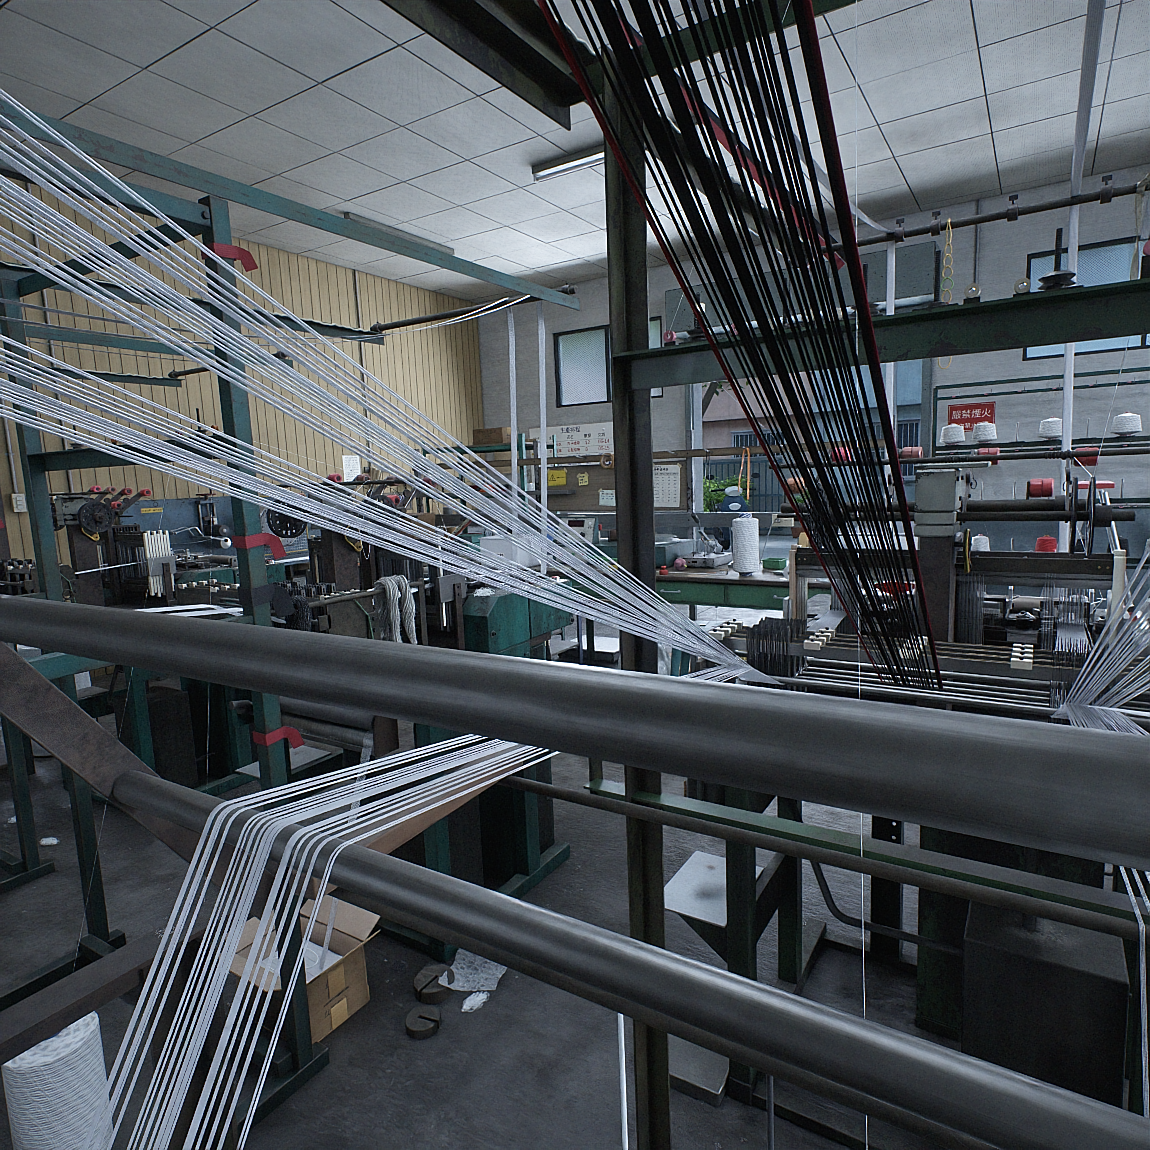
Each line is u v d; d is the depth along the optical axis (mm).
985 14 3591
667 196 5747
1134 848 114
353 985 1905
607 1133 1536
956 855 1684
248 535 1516
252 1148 1537
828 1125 1502
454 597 2164
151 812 477
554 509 5235
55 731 470
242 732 3383
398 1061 1747
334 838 401
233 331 378
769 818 1002
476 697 183
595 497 5042
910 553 484
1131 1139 209
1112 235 5706
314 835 404
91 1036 1484
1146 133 5010
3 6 3270
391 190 5421
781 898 1809
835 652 1087
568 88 997
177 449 358
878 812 137
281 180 5176
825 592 3546
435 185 5359
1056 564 1292
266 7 3320
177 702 3177
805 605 1617
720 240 6915
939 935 1729
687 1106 1592
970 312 781
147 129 4386
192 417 6059
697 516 4641
